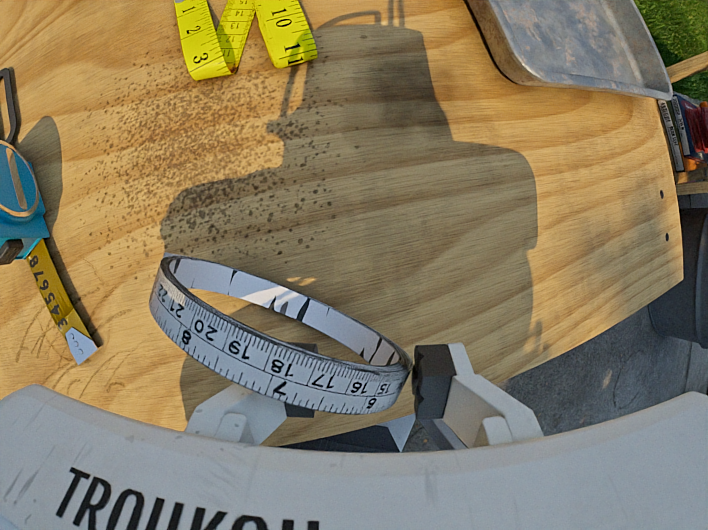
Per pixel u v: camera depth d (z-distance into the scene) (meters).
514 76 0.160
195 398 0.158
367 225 0.166
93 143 0.142
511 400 0.072
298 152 0.159
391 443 0.585
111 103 0.142
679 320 0.867
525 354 0.183
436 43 0.166
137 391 0.153
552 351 0.186
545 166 0.179
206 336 0.070
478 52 0.169
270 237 0.160
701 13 1.163
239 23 0.149
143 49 0.142
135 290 0.151
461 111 0.169
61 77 0.134
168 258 0.102
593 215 0.186
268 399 0.084
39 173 0.136
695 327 0.771
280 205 0.159
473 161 0.172
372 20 0.159
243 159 0.156
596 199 0.186
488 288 0.176
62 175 0.140
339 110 0.161
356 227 0.165
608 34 0.182
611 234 0.190
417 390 0.094
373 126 0.163
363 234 0.166
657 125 0.198
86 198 0.144
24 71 0.126
